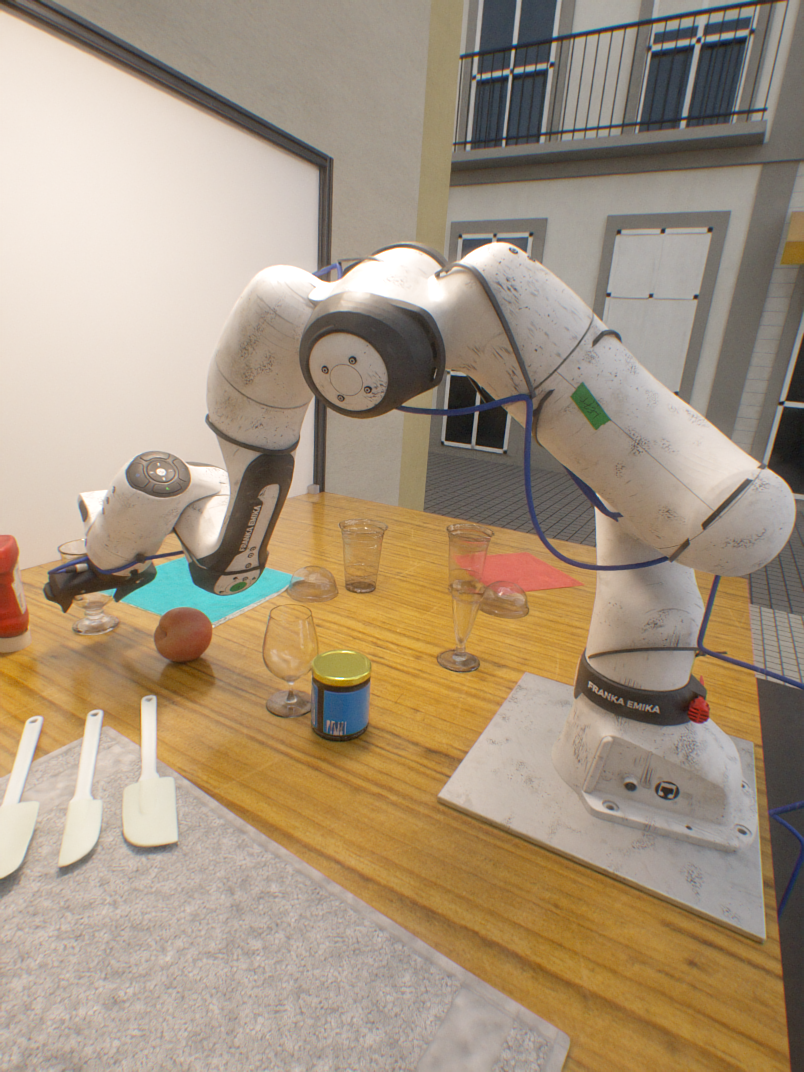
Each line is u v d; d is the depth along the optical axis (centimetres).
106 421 121.7
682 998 43.4
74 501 119.3
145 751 63.4
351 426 232.5
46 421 110.7
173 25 132.8
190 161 125.5
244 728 71.0
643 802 60.1
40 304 105.1
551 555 145.1
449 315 46.2
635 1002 42.9
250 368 54.2
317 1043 38.6
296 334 51.8
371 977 43.0
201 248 133.0
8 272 99.4
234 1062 37.2
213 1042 38.2
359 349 44.0
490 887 51.7
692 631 56.2
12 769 59.7
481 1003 41.7
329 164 160.1
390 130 211.6
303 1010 40.5
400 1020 40.3
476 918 48.7
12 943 43.4
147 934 44.9
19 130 96.2
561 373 46.3
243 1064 37.1
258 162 141.9
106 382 119.8
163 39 131.5
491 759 67.4
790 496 45.4
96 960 42.7
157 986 41.3
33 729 66.1
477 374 49.4
